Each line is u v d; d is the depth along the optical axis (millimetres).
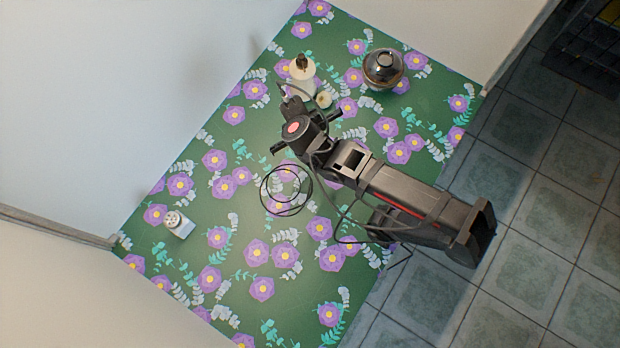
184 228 1024
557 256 1825
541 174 1941
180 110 1022
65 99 696
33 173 723
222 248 1062
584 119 2028
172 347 642
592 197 1908
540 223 1870
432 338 1721
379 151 1144
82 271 714
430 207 690
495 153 1973
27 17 565
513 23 969
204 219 1085
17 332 381
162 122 982
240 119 1173
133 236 1071
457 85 1208
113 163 904
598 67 2118
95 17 660
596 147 1984
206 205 1096
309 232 1075
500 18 978
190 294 1027
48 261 642
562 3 2090
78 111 736
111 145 865
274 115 1177
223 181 1117
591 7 1934
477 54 1116
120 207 1023
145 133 947
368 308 1756
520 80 2094
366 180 724
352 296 1027
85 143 795
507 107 2047
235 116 1176
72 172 807
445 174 1940
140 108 882
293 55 1237
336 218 1087
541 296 1773
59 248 758
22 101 628
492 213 697
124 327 584
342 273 1044
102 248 1013
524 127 2014
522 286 1786
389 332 1727
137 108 874
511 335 1725
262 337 997
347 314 1014
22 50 584
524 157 1967
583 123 2022
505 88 2079
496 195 1909
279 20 1223
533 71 2110
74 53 662
